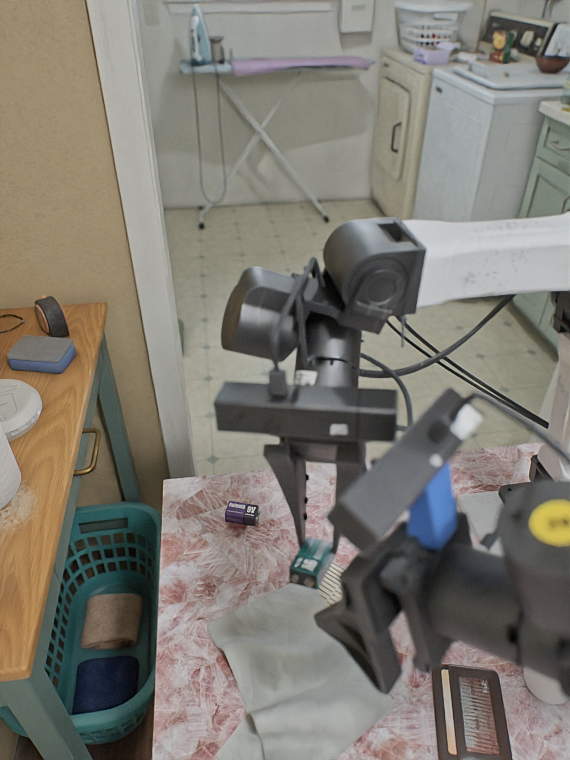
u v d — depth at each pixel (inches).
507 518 10.82
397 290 17.12
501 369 91.11
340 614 15.35
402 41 124.97
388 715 23.98
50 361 37.07
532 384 87.93
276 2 123.58
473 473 35.02
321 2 124.66
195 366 92.21
